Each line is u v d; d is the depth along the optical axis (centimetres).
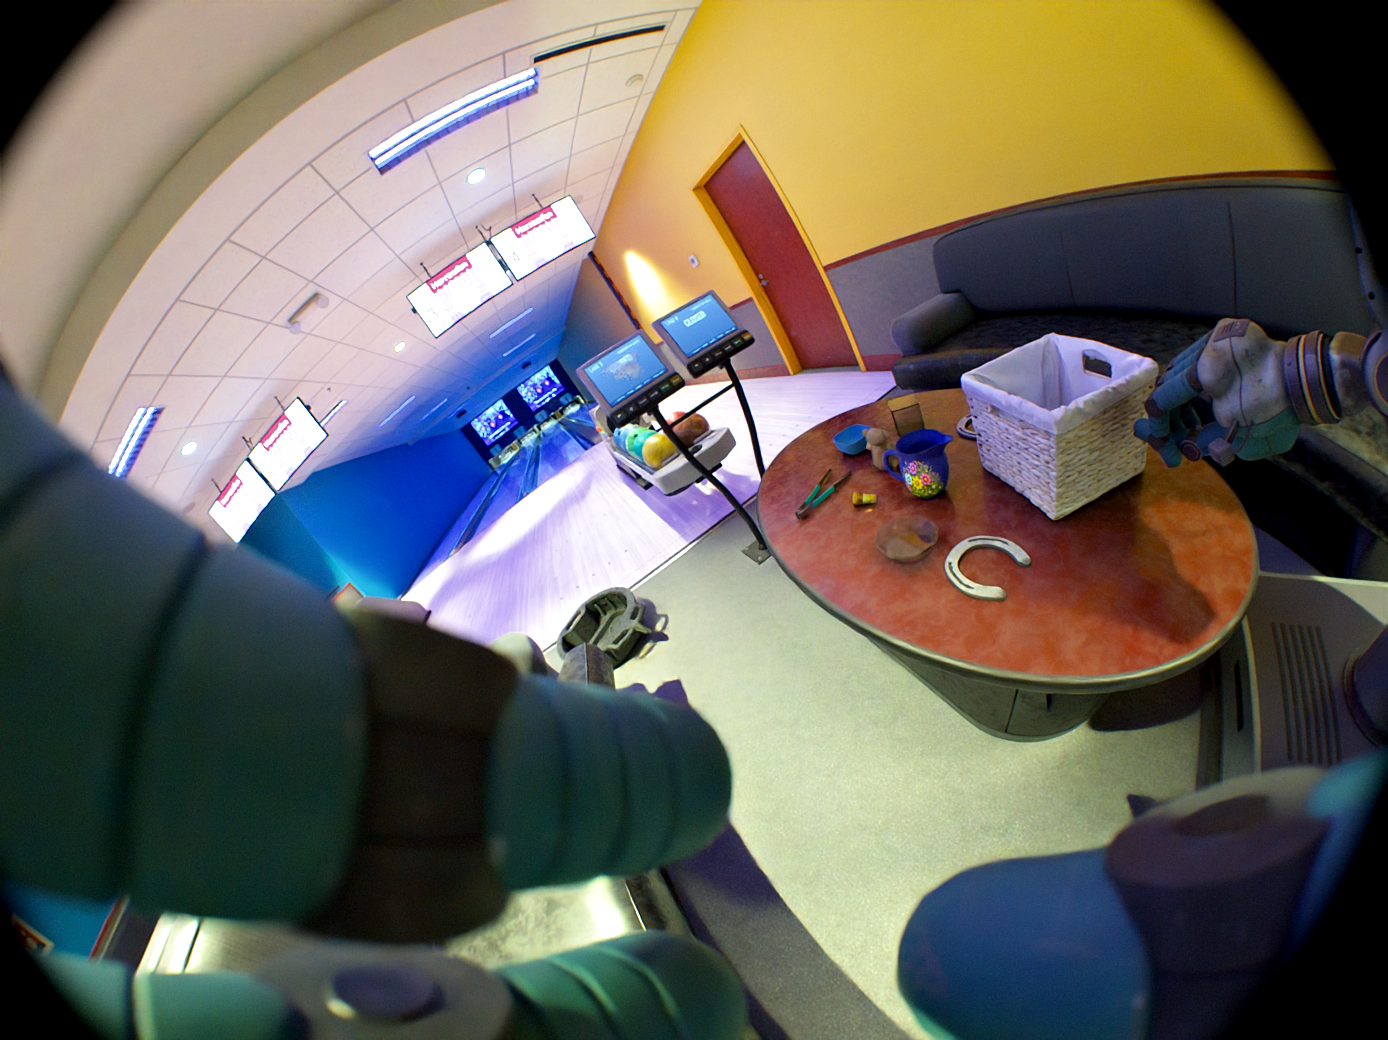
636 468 246.0
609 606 196.9
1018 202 95.1
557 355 1943.2
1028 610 38.9
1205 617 18.8
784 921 57.7
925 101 90.6
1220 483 23.1
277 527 482.3
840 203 180.9
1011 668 35.5
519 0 71.4
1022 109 60.8
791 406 300.0
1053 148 63.4
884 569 61.1
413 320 378.0
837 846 66.6
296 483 515.0
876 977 38.6
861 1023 31.9
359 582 574.7
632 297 580.0
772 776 90.5
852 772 79.4
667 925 42.2
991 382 53.7
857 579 63.2
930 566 55.4
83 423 64.5
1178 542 26.1
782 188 206.1
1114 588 31.1
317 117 73.5
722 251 317.0
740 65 138.7
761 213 253.3
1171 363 20.2
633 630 154.0
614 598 191.6
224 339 144.7
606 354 134.9
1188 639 19.6
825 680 105.7
